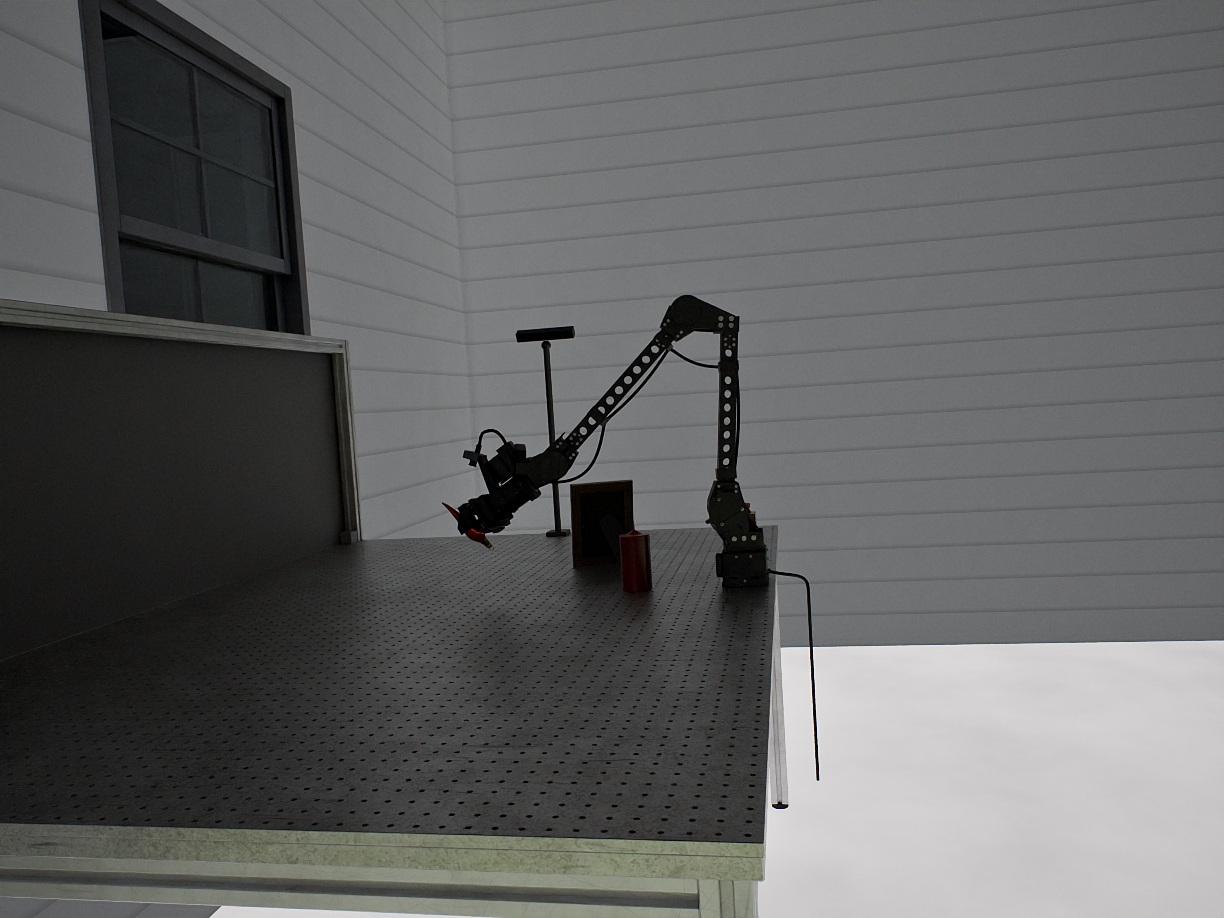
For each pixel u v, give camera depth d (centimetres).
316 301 295.5
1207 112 386.8
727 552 184.0
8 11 178.1
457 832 83.2
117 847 89.6
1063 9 393.0
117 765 105.5
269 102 275.7
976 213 404.0
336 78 318.6
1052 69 395.2
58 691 137.8
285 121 280.8
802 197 415.4
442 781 95.0
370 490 328.3
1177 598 401.5
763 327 422.1
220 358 225.9
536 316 438.8
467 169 439.4
